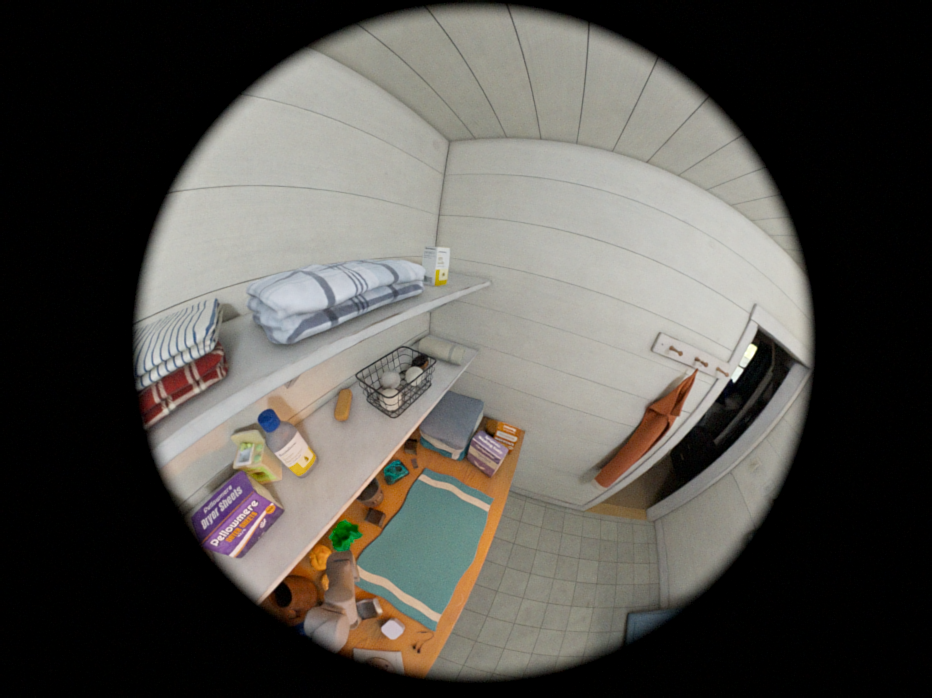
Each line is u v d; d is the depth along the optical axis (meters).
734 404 1.518
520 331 0.844
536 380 0.910
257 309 0.176
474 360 1.009
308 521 0.212
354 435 0.439
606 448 0.897
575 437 0.954
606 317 0.666
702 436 1.231
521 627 0.406
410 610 0.243
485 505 0.657
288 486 0.254
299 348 0.185
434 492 0.685
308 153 0.214
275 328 0.166
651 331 0.599
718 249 0.340
